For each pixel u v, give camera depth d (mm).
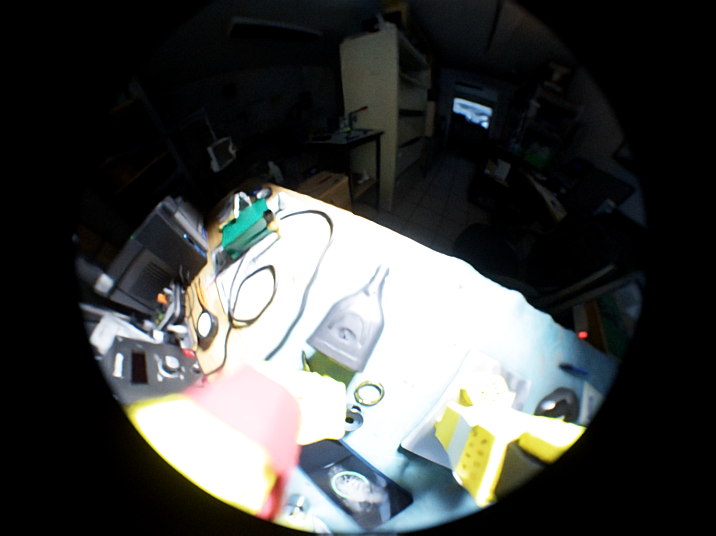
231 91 918
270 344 147
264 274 218
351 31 598
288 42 589
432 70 1271
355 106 810
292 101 2025
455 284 185
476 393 71
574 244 168
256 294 195
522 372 74
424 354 136
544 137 633
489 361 100
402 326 163
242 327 159
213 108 891
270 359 133
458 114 3273
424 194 1678
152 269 107
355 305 145
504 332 125
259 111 1635
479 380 84
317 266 214
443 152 2903
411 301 182
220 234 296
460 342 136
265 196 349
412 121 962
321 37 655
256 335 154
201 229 258
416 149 1353
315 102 2470
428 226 1349
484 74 998
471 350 120
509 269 489
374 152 1078
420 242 1239
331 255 236
